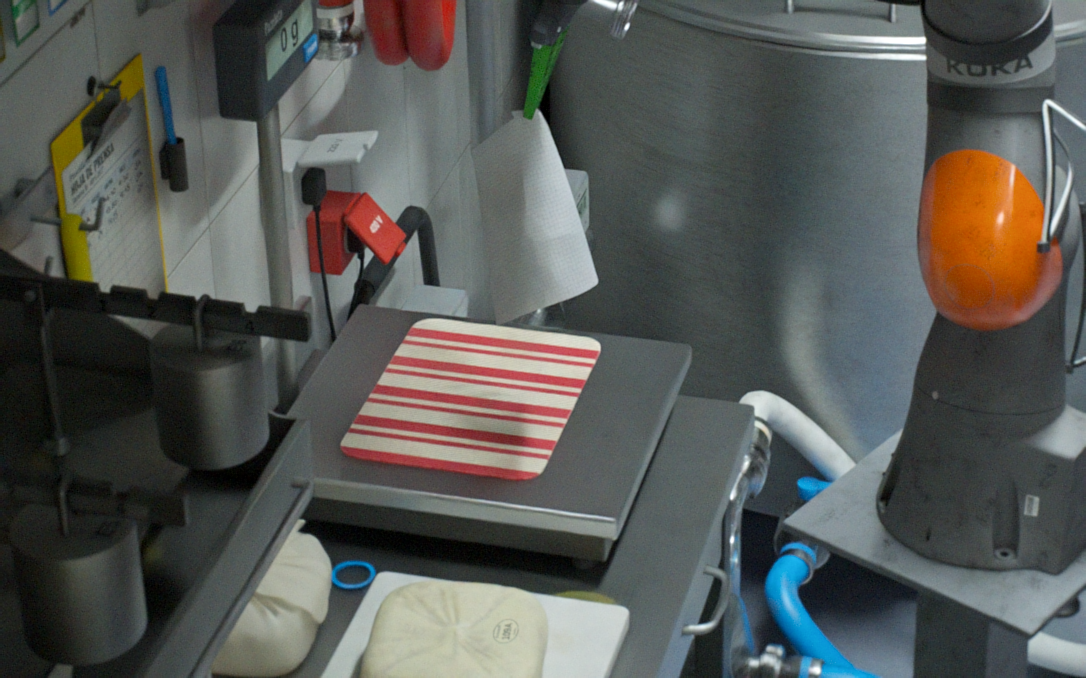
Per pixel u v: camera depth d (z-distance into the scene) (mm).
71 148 2663
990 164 2672
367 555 3016
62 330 2306
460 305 3705
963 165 2682
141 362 2299
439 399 3143
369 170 3667
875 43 3812
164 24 2890
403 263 3874
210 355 2090
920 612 3020
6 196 2547
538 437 3064
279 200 3071
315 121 3422
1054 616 2796
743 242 4015
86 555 1852
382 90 3689
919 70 3810
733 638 3731
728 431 3239
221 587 2109
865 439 4107
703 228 4046
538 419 3099
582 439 3064
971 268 2685
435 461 3022
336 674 2789
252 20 2885
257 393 2112
